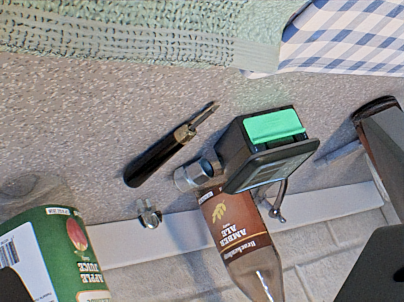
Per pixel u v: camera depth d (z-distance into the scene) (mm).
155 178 666
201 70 496
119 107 483
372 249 63
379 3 514
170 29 332
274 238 969
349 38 540
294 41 473
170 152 574
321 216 1065
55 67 389
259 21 392
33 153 477
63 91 420
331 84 665
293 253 984
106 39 298
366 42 564
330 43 528
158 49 324
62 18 276
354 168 1084
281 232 989
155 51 322
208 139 638
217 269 842
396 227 66
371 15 526
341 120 797
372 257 62
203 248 836
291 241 996
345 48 553
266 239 725
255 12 385
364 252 63
